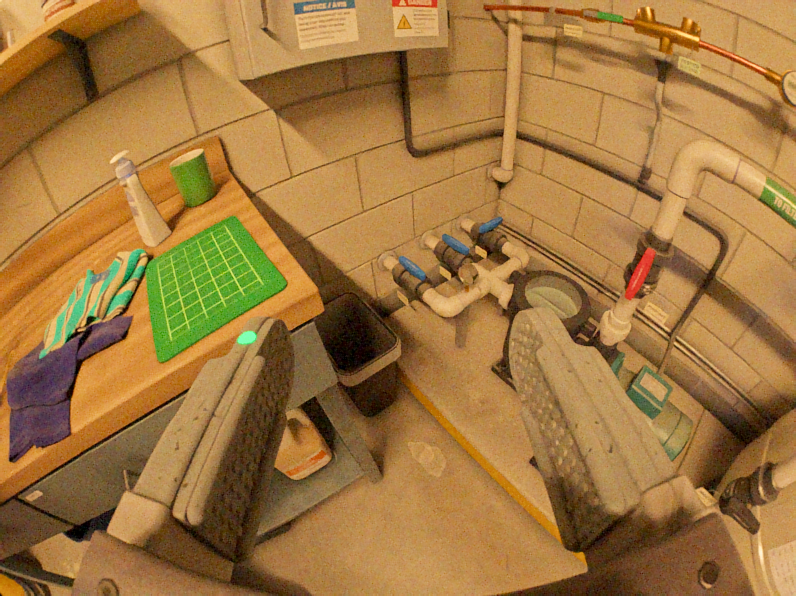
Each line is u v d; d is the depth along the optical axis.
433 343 1.238
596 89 0.799
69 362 0.261
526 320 0.096
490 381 1.100
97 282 0.365
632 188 0.880
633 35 0.581
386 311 1.391
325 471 0.835
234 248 0.413
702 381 0.875
